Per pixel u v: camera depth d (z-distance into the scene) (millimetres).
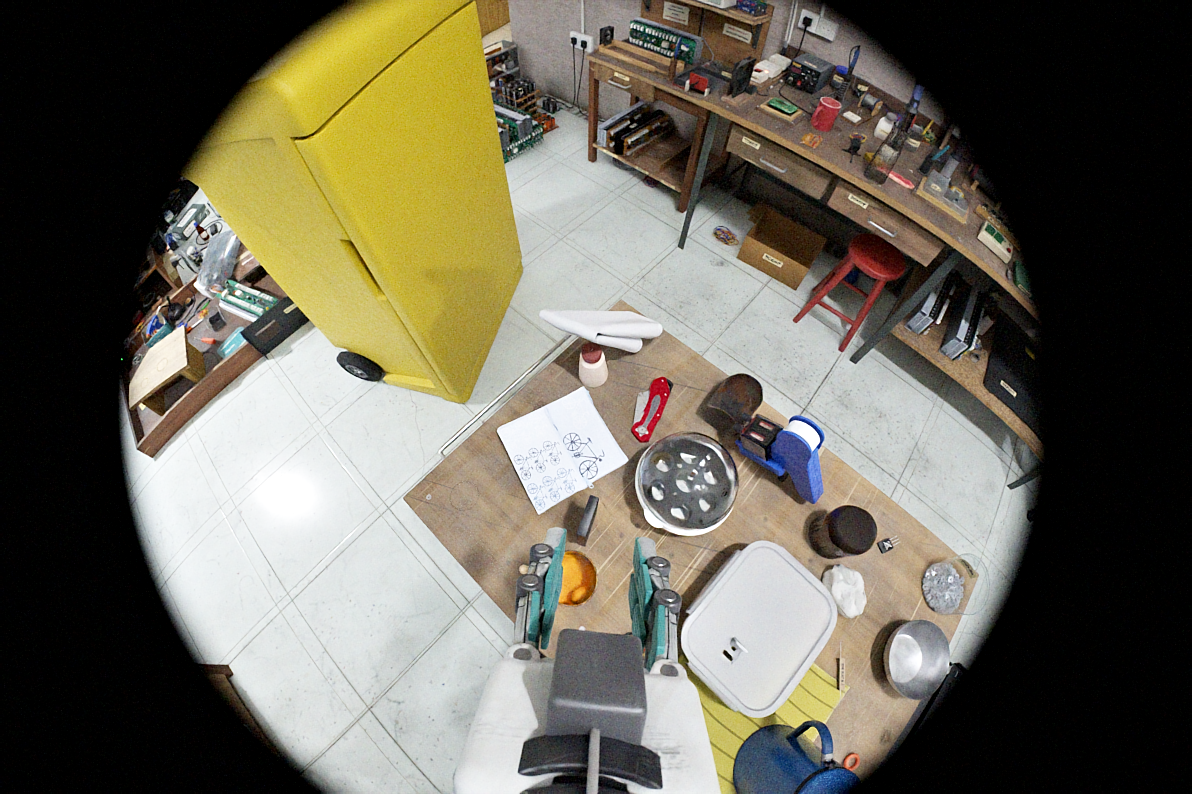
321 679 1276
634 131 2230
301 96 630
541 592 214
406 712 1245
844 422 1712
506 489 740
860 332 1924
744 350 1871
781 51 1610
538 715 132
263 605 1375
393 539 1499
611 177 2417
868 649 616
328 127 718
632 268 2088
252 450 1647
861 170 1266
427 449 1657
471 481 746
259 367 1831
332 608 1384
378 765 1163
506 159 2467
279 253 1115
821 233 2214
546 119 2608
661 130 2366
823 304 1789
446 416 1722
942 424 1707
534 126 2484
